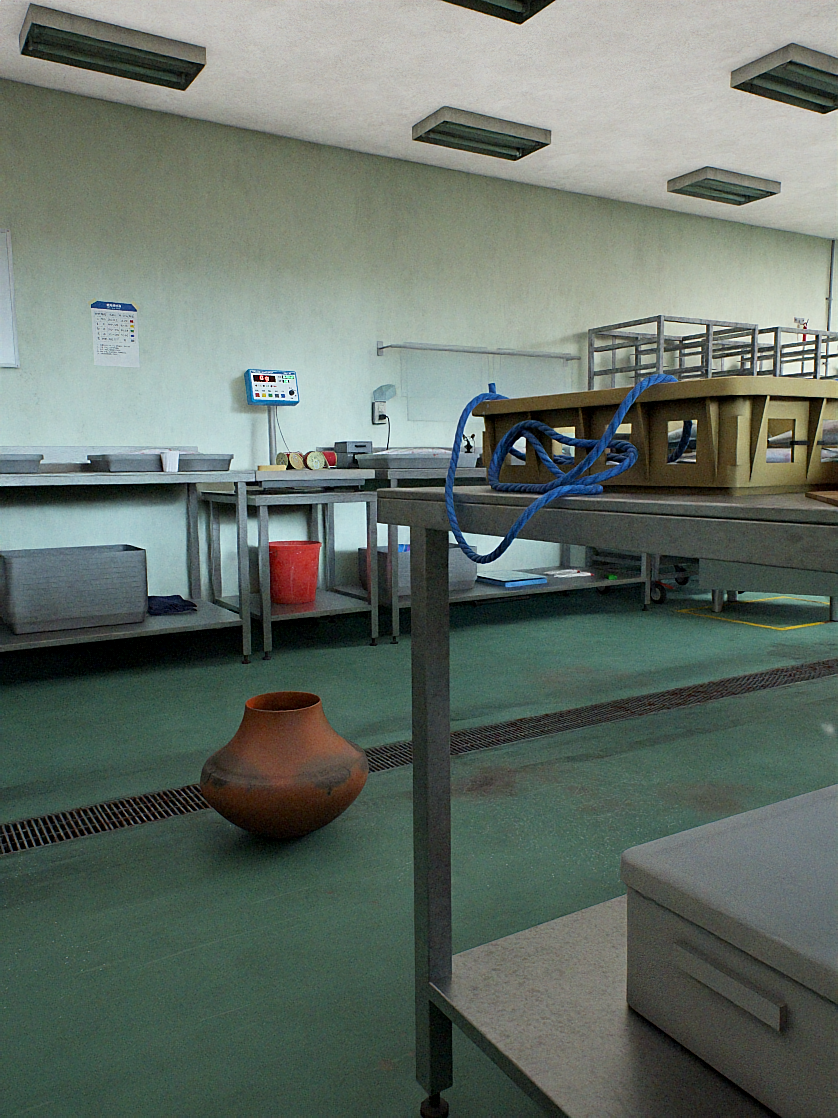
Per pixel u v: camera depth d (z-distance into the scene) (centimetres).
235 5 330.6
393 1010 144.7
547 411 99.3
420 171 503.2
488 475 101.7
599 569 578.3
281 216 463.3
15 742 286.4
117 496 432.8
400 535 517.6
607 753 268.6
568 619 494.1
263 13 336.4
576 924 132.0
